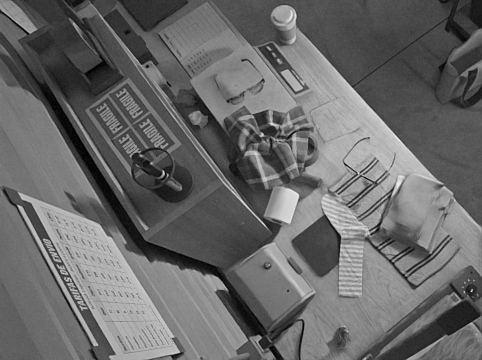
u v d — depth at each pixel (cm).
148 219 79.5
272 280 107.1
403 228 121.8
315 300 120.2
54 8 83.6
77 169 77.7
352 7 254.2
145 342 55.0
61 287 45.7
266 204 128.7
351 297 120.0
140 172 74.9
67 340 40.5
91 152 80.6
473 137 228.2
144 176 81.9
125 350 49.0
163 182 70.9
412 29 248.1
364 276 121.5
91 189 77.4
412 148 228.1
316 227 125.6
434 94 236.1
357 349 116.2
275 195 120.5
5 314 36.4
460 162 224.7
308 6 255.8
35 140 67.7
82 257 55.2
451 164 224.6
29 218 49.0
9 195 48.2
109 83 86.7
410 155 130.9
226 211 88.6
